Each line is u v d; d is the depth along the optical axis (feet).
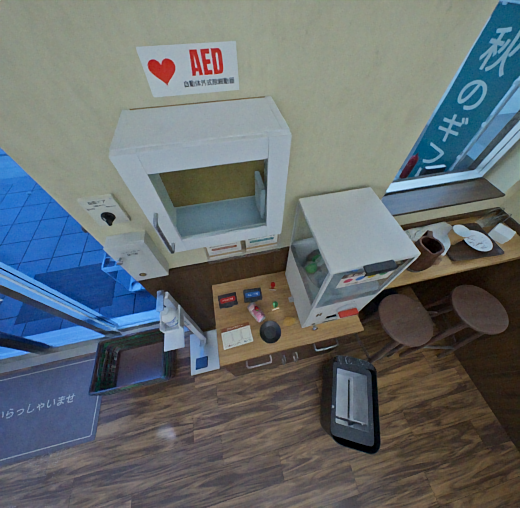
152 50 1.463
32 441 4.859
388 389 5.441
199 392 5.398
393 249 2.282
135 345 5.548
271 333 3.705
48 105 1.582
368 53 1.767
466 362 5.603
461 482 4.518
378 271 2.137
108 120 1.738
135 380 5.102
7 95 1.492
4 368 5.679
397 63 1.873
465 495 4.413
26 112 1.586
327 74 1.822
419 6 1.601
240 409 5.206
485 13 1.726
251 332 3.729
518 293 4.288
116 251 2.670
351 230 2.427
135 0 1.288
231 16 1.428
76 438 4.889
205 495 4.407
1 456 4.718
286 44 1.606
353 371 4.654
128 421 5.074
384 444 4.853
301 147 2.317
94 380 4.540
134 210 2.488
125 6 1.298
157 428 5.003
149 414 5.148
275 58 1.658
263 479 4.538
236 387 5.459
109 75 1.526
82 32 1.342
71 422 5.049
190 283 4.020
